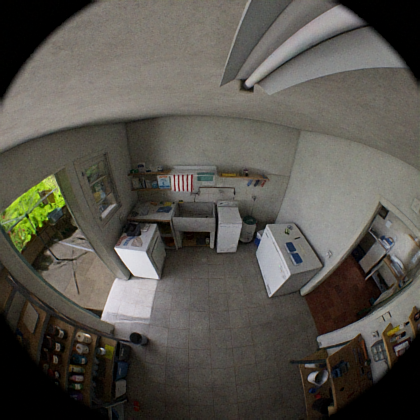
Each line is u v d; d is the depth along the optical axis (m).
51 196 1.567
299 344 1.074
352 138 0.831
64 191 0.916
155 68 0.254
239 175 2.320
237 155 2.232
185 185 1.992
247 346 1.197
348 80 0.132
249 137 2.057
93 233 1.269
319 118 0.679
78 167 0.968
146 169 2.128
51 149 0.561
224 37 0.132
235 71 0.231
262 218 3.046
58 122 0.374
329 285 1.843
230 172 2.397
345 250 1.117
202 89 0.532
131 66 0.203
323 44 0.054
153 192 2.532
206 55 0.211
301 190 2.123
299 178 2.165
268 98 0.576
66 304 0.579
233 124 1.932
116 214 1.794
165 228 2.601
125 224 2.001
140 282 1.956
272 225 2.172
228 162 2.298
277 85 0.252
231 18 0.073
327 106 0.391
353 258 2.275
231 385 0.693
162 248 2.241
